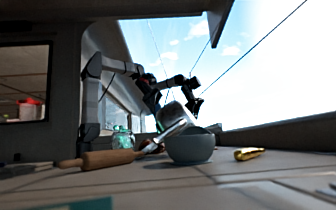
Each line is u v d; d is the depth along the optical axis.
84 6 1.329
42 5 1.291
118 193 0.197
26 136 1.244
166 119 0.586
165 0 1.330
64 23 1.429
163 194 0.176
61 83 1.328
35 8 1.313
